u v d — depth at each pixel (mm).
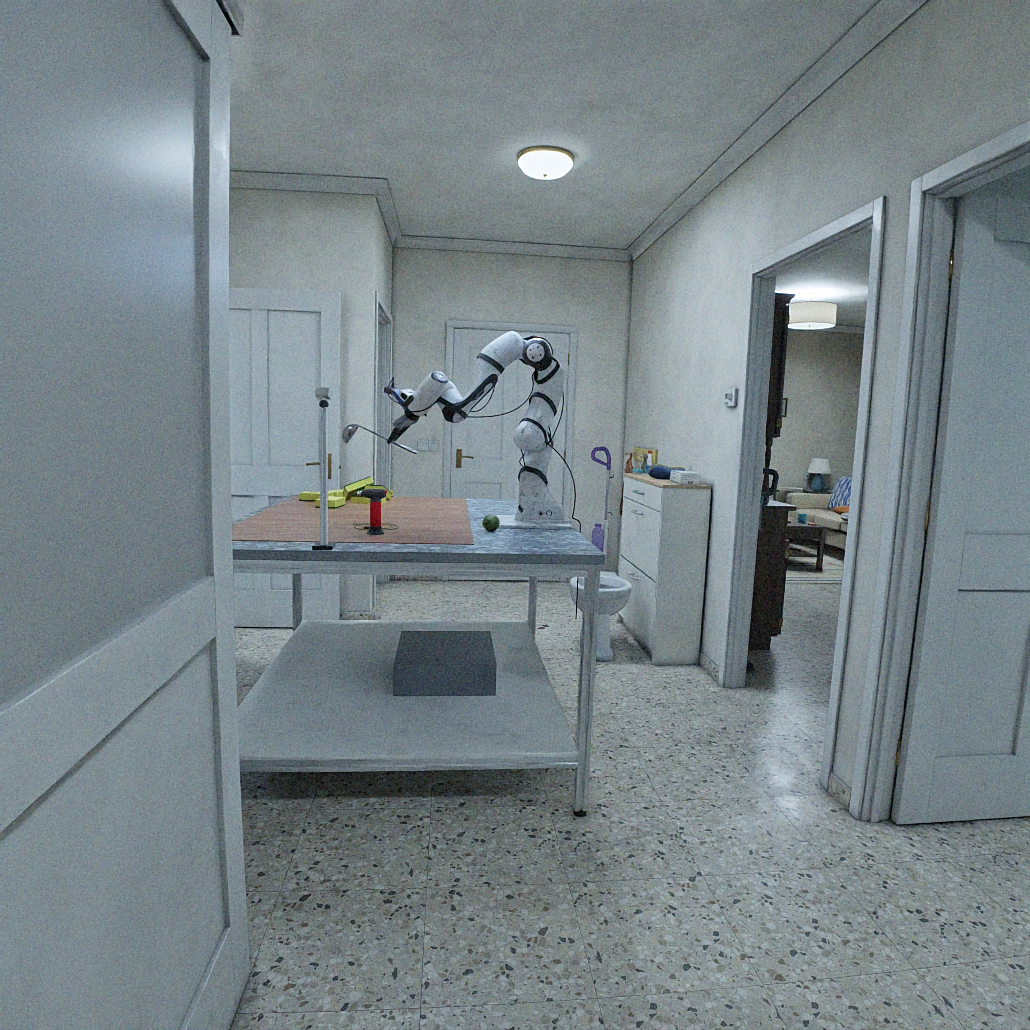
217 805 1314
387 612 4495
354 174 3779
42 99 695
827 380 8394
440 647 2750
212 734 1287
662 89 2695
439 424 5300
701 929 1691
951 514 2032
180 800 1127
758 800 2317
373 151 3442
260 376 3854
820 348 8330
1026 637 2129
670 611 3632
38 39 678
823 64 2414
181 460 1126
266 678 2672
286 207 3860
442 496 5377
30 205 687
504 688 2671
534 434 2524
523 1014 1418
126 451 929
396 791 2306
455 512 2911
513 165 3584
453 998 1454
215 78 1166
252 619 4032
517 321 5260
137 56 902
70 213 764
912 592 2103
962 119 1784
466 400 2546
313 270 3923
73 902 786
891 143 2099
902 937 1661
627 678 3451
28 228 686
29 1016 687
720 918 1732
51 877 741
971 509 2051
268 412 3898
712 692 3295
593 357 5359
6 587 671
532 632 3587
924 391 2006
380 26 2309
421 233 4960
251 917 1671
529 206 4263
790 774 2503
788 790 2387
